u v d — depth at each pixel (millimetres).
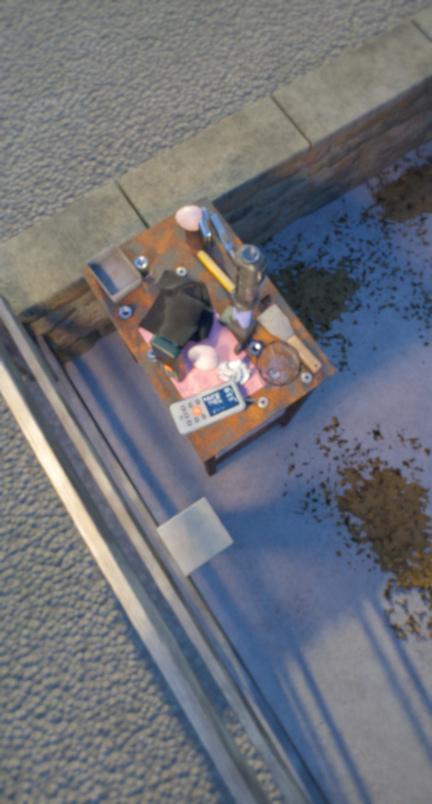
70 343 1789
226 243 1234
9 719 1620
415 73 1645
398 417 1869
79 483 840
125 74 2254
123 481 1492
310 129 1588
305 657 1667
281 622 1693
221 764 687
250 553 1747
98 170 2129
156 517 1774
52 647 1674
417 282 2004
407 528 1764
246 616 1697
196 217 1212
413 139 2027
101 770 1587
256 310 1213
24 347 1212
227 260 1245
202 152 1563
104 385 1890
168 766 1592
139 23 2327
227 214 1697
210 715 726
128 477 1536
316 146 1596
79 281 1461
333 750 1600
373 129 1783
